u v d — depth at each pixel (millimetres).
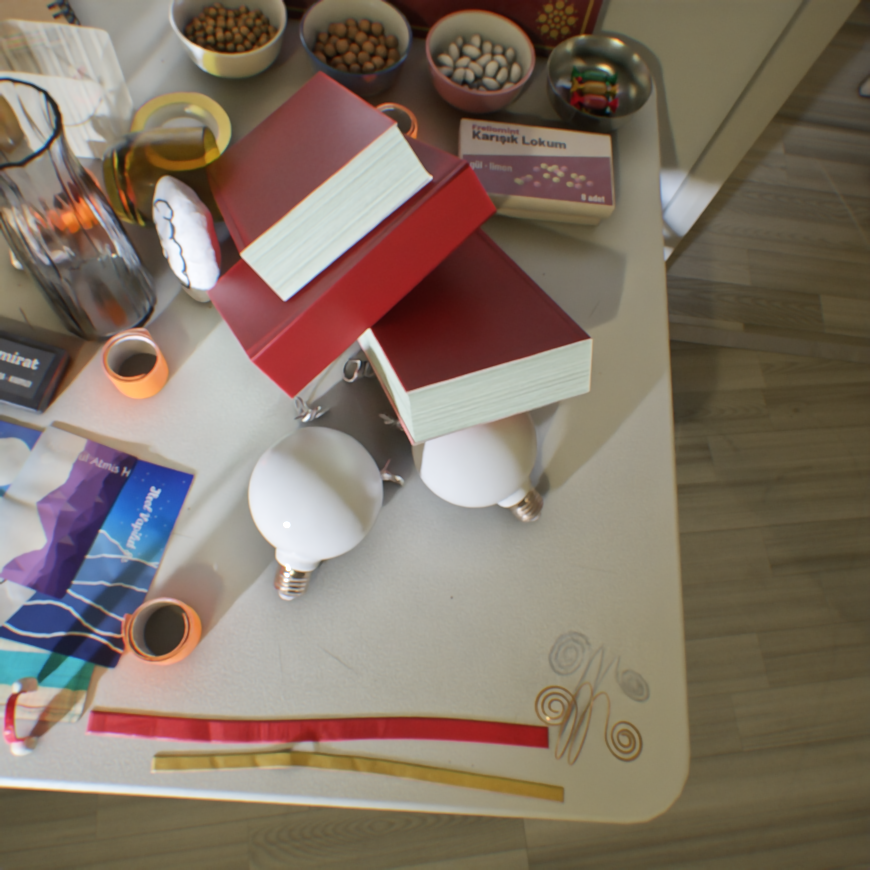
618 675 546
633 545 583
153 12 717
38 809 1101
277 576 522
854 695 1306
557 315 505
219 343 603
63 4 678
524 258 667
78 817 1103
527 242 674
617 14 773
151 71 692
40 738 488
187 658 516
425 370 469
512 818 1172
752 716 1272
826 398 1516
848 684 1311
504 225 677
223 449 572
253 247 470
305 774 499
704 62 822
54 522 535
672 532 591
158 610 525
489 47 709
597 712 535
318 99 571
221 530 550
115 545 535
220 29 675
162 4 722
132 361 588
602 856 1168
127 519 543
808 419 1493
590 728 531
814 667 1315
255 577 541
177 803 1125
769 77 818
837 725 1283
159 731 497
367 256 485
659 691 546
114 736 493
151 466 559
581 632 554
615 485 600
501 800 507
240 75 670
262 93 698
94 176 610
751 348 1534
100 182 643
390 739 512
